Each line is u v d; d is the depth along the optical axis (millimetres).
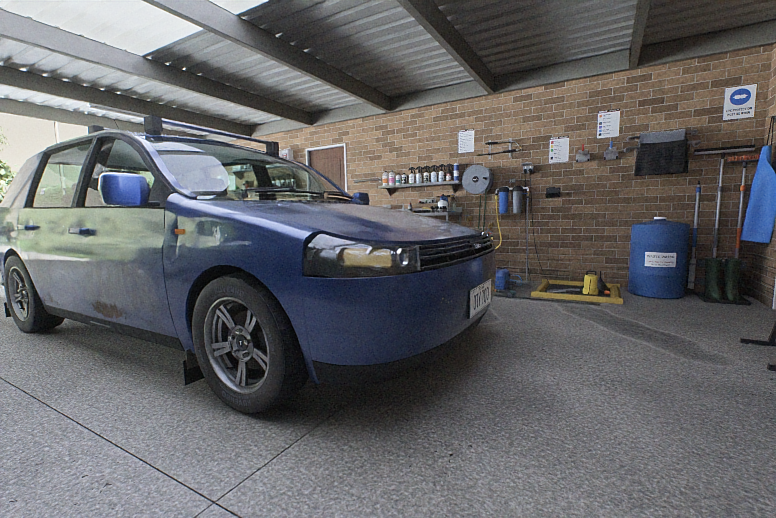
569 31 3536
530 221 4693
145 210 1881
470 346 2448
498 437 1446
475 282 1840
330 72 4214
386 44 3731
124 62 3744
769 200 3281
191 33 3435
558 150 4443
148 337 2047
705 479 1199
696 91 3761
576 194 4402
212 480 1239
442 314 1559
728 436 1424
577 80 4267
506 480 1212
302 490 1185
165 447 1423
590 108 4234
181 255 1721
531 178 4630
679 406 1649
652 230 3642
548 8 3131
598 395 1761
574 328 2784
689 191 3877
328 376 1461
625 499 1122
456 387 1871
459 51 3549
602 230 4310
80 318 2455
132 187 1693
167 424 1583
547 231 4606
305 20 3247
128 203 1690
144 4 2971
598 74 4108
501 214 4862
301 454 1365
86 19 3163
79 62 4013
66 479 1257
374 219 1849
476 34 3561
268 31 3425
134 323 2071
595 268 4389
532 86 4456
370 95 4937
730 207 3731
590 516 1062
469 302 1759
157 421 1608
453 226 2199
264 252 1469
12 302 3000
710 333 2613
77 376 2093
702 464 1270
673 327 2763
